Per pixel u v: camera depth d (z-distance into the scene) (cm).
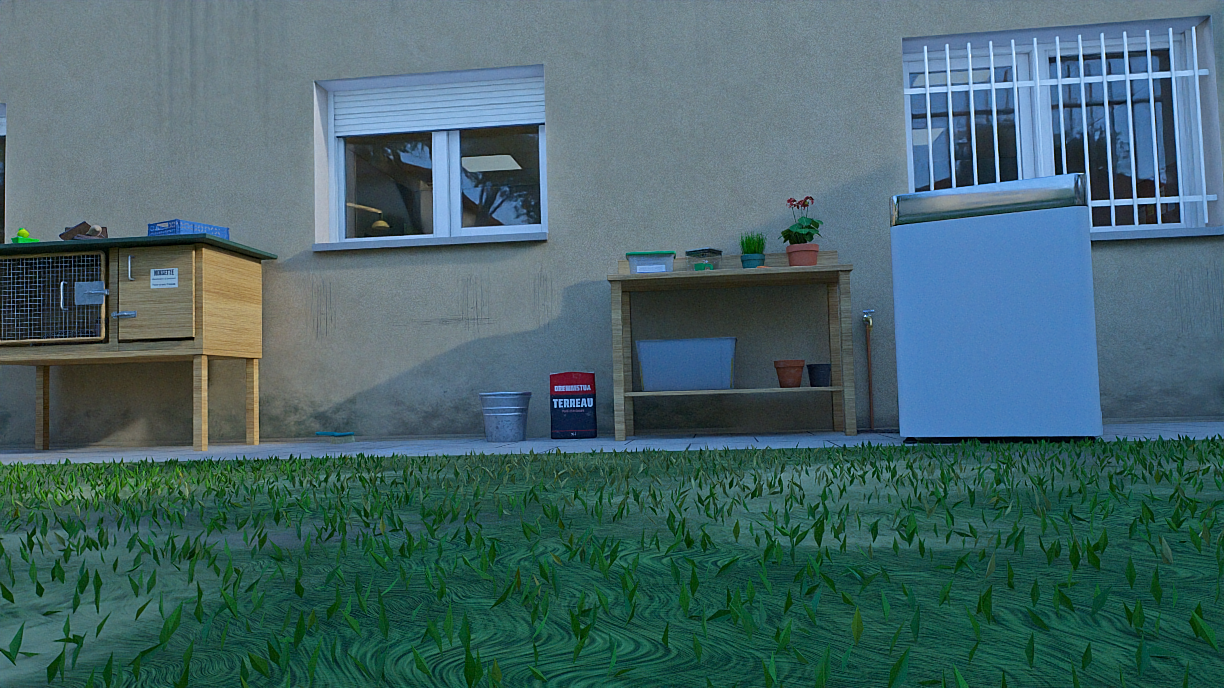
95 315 530.7
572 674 73.3
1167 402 464.9
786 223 493.2
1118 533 133.3
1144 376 466.9
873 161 489.4
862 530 142.9
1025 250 336.6
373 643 84.4
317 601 103.0
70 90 549.4
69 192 545.8
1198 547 116.1
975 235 344.8
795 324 489.7
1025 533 135.6
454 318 512.8
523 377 506.1
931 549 124.6
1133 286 469.9
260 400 524.1
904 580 105.2
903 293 356.2
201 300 461.2
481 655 79.4
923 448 326.5
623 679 71.6
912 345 353.9
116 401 534.8
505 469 285.4
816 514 162.7
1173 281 467.7
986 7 486.6
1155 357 466.8
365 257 521.1
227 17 539.5
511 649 81.1
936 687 67.6
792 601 96.4
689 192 500.5
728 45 502.3
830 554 123.0
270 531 161.0
